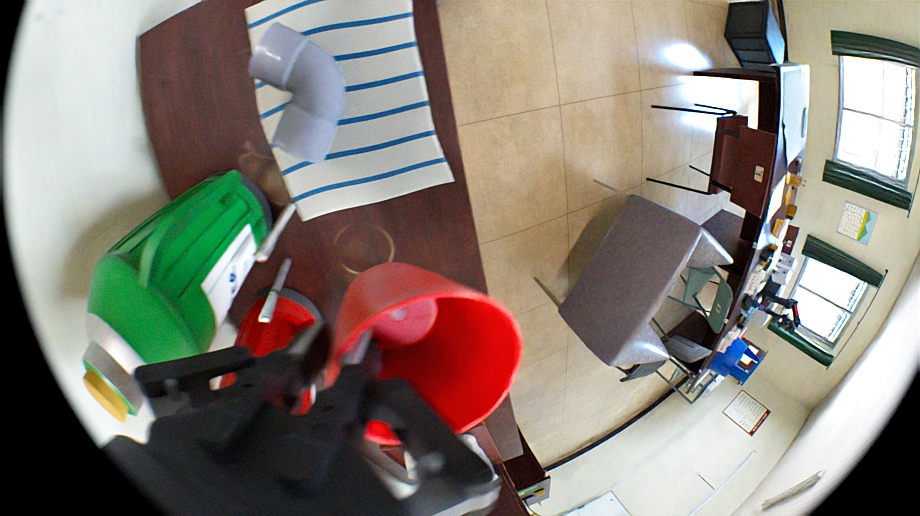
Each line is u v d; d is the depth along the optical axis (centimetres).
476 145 132.9
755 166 103.9
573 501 211.2
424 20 35.7
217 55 26.9
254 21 27.9
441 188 41.5
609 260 123.6
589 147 154.6
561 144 147.9
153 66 22.6
